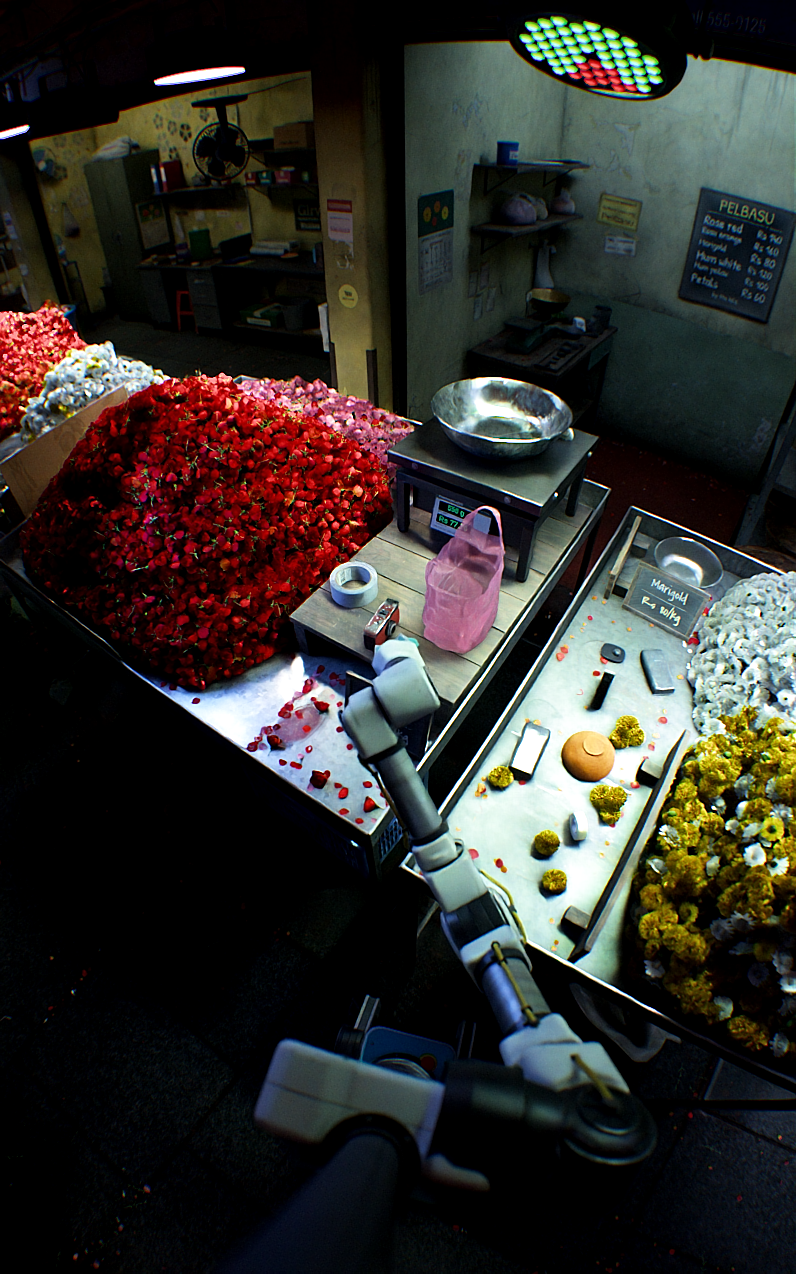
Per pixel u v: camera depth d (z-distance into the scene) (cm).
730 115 198.0
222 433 134.1
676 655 138.7
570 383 366.6
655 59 53.0
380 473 161.2
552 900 104.4
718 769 99.2
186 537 126.4
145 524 123.4
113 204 463.2
